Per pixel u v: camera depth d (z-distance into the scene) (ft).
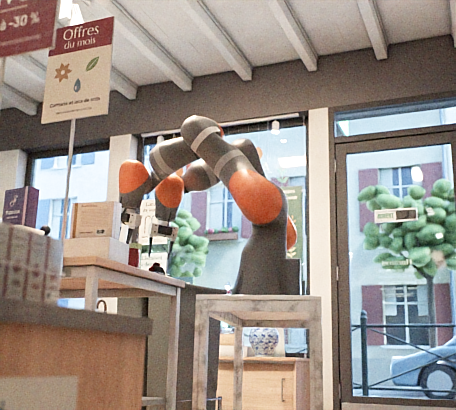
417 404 13.833
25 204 8.202
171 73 17.135
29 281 3.574
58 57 7.886
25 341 3.295
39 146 19.901
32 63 17.349
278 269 7.121
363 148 15.735
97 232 7.845
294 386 13.652
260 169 9.313
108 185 18.489
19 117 20.535
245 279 7.097
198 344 6.654
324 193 15.834
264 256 7.133
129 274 7.772
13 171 20.069
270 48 16.483
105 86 7.477
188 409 11.567
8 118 20.716
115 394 4.049
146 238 17.915
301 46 15.488
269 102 17.071
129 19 15.043
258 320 9.664
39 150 20.284
